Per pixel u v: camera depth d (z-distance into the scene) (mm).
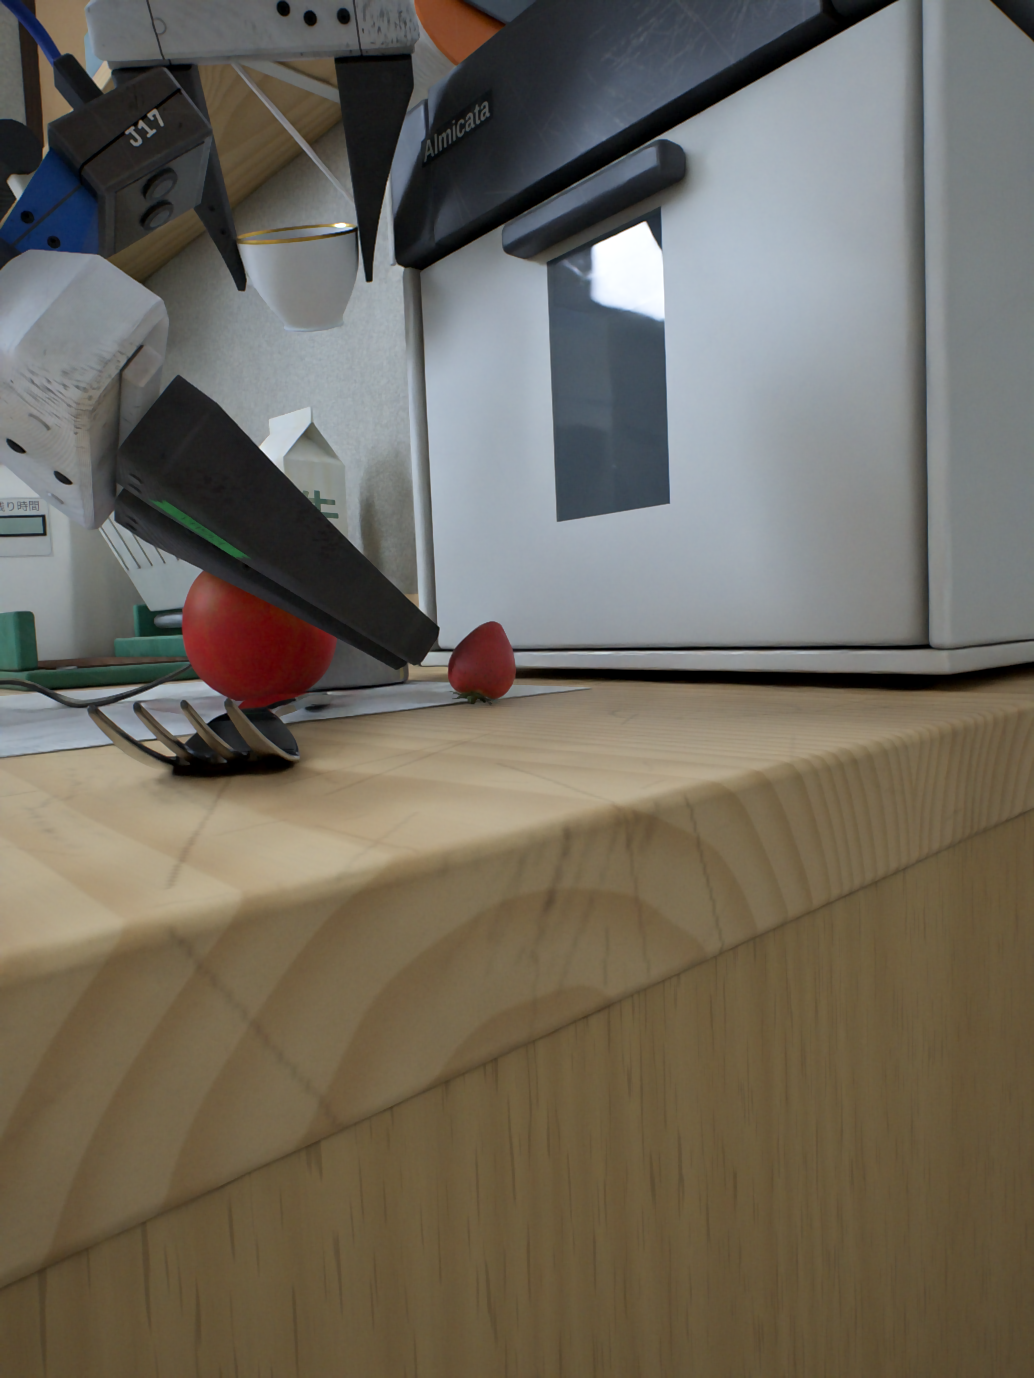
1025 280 325
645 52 363
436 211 474
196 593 344
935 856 228
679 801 152
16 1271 86
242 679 346
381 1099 113
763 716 254
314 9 411
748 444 350
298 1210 110
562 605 436
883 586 313
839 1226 200
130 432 251
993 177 306
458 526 493
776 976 180
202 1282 102
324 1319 113
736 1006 171
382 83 439
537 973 131
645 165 356
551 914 132
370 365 904
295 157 975
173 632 854
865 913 204
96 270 213
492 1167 131
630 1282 152
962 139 290
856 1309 206
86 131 262
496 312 455
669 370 376
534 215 406
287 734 207
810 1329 193
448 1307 126
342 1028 109
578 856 136
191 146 275
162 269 1248
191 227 1125
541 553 444
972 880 244
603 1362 148
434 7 632
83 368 210
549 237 408
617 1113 149
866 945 205
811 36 319
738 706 284
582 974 137
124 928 93
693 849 155
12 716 348
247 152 956
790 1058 185
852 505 319
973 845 244
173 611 853
